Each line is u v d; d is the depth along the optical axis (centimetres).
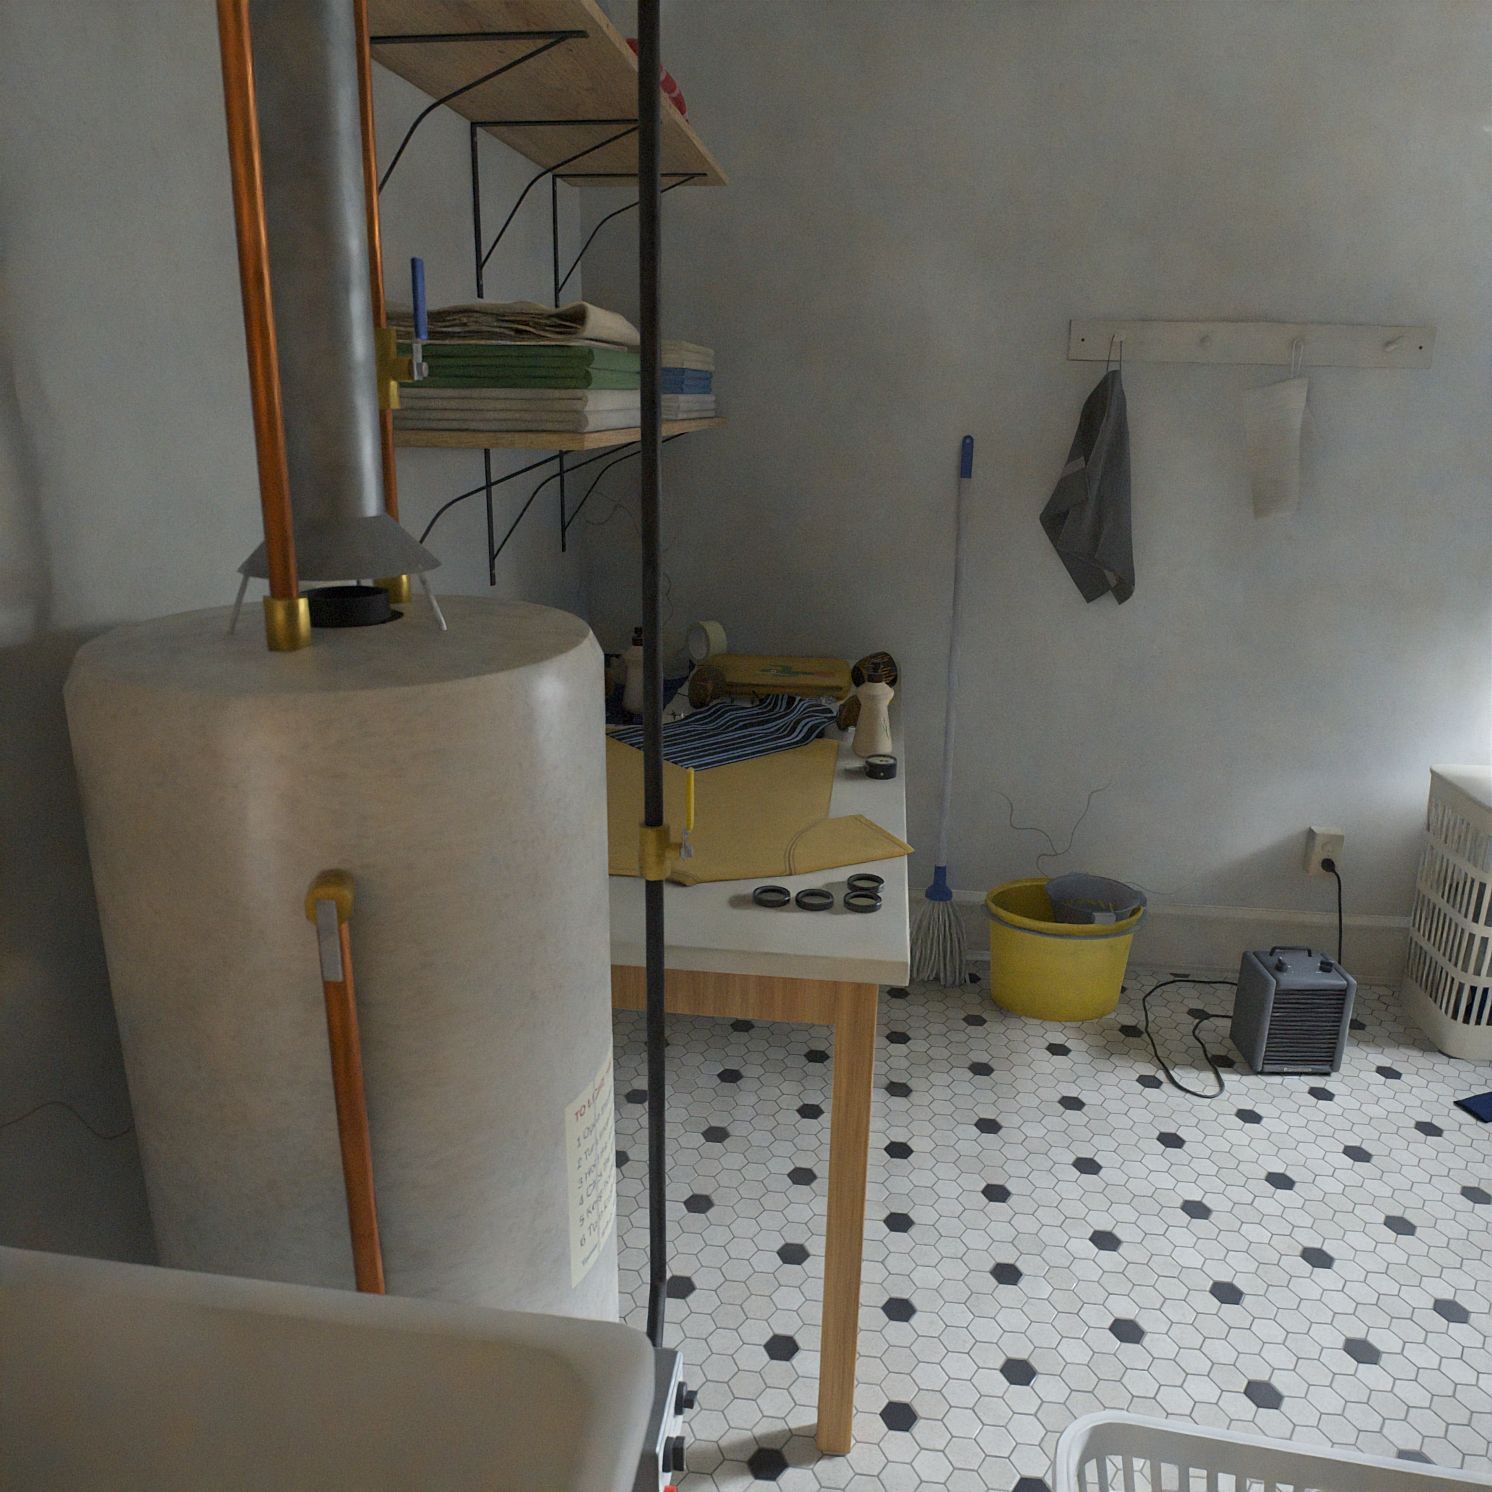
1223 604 274.9
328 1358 73.8
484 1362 72.3
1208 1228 206.8
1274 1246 202.4
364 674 85.4
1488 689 272.8
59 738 105.1
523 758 90.2
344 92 87.1
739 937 139.8
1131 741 287.1
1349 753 281.3
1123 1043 267.2
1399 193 245.5
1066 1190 216.7
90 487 107.5
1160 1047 265.4
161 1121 94.0
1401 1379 174.1
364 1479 75.8
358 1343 73.2
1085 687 284.6
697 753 208.3
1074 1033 271.0
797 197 260.7
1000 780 294.1
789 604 287.7
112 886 89.3
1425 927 283.4
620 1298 189.0
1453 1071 256.5
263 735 80.4
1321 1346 180.5
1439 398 256.1
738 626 290.9
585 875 100.5
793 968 136.3
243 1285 75.4
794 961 136.0
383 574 93.5
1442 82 238.4
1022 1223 207.8
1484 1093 247.0
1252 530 269.2
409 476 180.2
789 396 273.4
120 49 107.5
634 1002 145.9
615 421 164.7
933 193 257.0
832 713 229.2
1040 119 250.1
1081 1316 186.5
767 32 251.6
